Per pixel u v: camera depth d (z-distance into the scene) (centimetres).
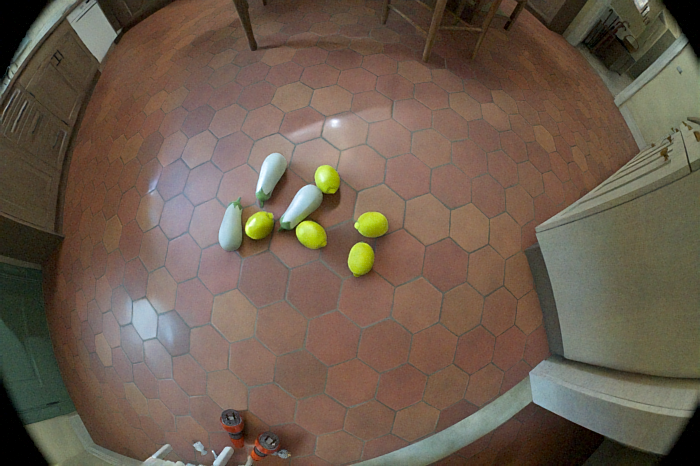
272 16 96.3
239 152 76.4
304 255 70.6
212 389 59.2
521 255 74.8
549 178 83.1
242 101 81.2
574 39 123.7
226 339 63.6
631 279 30.1
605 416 24.6
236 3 58.4
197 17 98.9
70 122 62.3
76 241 63.4
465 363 66.1
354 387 63.2
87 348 53.3
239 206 68.5
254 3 101.1
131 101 80.9
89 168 71.5
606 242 38.1
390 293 69.8
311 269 69.9
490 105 88.6
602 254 40.0
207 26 95.0
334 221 73.2
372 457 57.3
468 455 57.6
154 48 91.6
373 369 64.8
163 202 71.0
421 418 61.5
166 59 88.0
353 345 66.0
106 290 61.5
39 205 41.2
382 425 60.6
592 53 146.1
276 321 66.1
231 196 73.0
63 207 65.0
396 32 95.9
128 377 54.8
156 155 74.7
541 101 94.5
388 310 68.7
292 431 58.3
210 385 59.5
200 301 65.4
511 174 81.4
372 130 80.7
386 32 95.3
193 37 92.4
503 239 75.5
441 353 66.6
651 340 20.4
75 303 57.0
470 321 69.1
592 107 104.3
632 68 171.8
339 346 65.7
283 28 93.2
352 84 85.1
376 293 69.6
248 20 70.2
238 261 68.9
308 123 80.0
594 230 41.7
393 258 72.0
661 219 19.3
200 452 51.5
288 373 62.9
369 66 88.1
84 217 66.3
